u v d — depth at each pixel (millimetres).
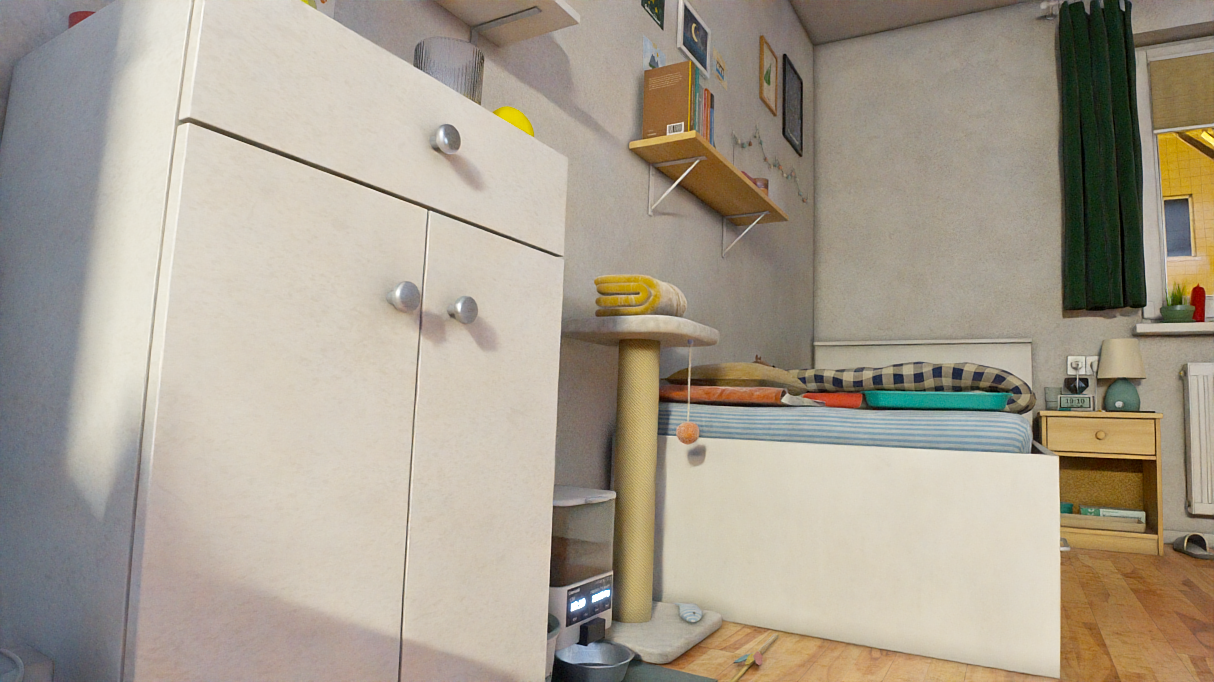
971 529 1347
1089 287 2872
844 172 3639
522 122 925
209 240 514
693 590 1621
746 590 1558
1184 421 2799
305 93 589
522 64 1512
